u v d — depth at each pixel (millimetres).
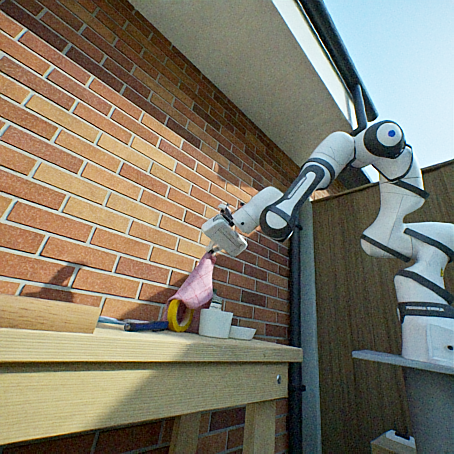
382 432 1084
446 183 1284
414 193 666
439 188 1307
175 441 736
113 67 1003
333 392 1284
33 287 650
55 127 788
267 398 573
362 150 689
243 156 1538
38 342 296
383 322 1253
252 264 1344
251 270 1320
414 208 676
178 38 1280
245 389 532
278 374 622
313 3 1371
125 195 905
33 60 789
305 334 1494
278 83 1441
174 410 411
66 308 330
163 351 405
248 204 749
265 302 1340
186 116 1251
